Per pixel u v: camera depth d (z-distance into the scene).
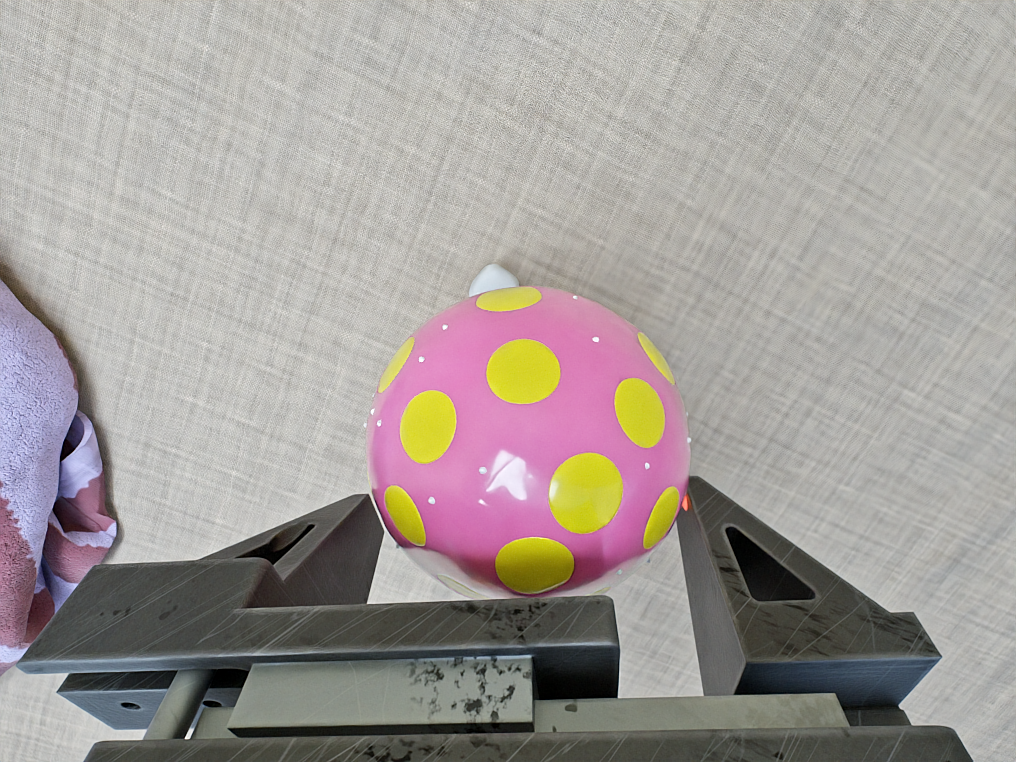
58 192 0.179
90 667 0.073
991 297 0.201
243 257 0.188
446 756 0.058
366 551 0.124
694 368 0.206
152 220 0.183
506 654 0.068
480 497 0.088
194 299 0.192
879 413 0.215
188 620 0.075
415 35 0.168
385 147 0.178
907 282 0.198
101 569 0.084
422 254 0.189
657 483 0.097
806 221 0.190
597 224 0.188
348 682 0.068
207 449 0.210
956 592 0.244
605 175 0.183
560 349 0.095
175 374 0.200
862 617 0.090
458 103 0.175
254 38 0.167
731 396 0.210
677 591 0.239
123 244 0.185
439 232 0.187
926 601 0.245
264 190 0.181
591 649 0.067
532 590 0.094
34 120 0.172
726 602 0.094
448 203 0.184
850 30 0.172
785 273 0.196
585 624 0.068
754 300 0.199
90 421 0.205
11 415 0.173
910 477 0.224
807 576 0.097
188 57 0.168
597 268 0.193
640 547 0.100
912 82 0.177
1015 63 0.177
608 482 0.089
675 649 0.249
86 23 0.165
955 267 0.197
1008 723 0.271
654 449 0.097
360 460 0.213
